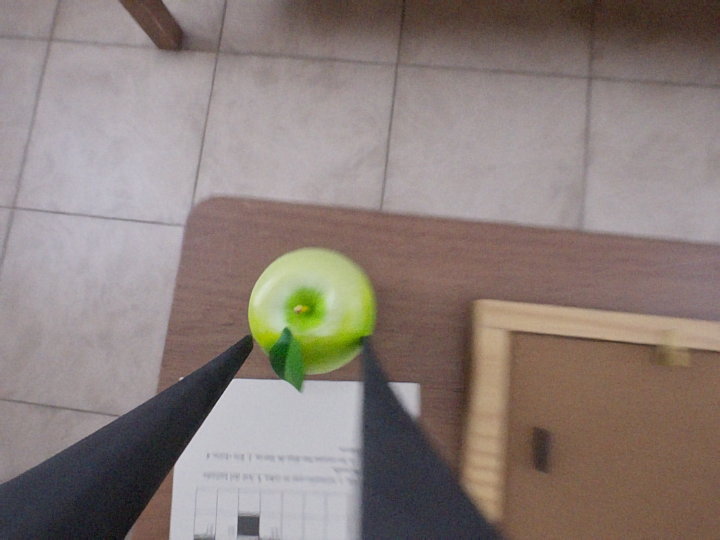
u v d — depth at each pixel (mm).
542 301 232
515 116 689
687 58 682
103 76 749
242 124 719
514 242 237
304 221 246
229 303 243
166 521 230
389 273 239
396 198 685
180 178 714
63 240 714
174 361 241
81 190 723
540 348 216
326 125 709
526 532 205
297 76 724
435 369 231
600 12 703
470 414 216
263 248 246
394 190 687
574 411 211
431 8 724
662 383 210
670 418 207
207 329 242
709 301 226
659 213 654
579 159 673
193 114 728
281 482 226
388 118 703
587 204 663
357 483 84
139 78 744
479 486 205
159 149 723
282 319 170
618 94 683
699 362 210
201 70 738
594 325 211
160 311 686
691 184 656
